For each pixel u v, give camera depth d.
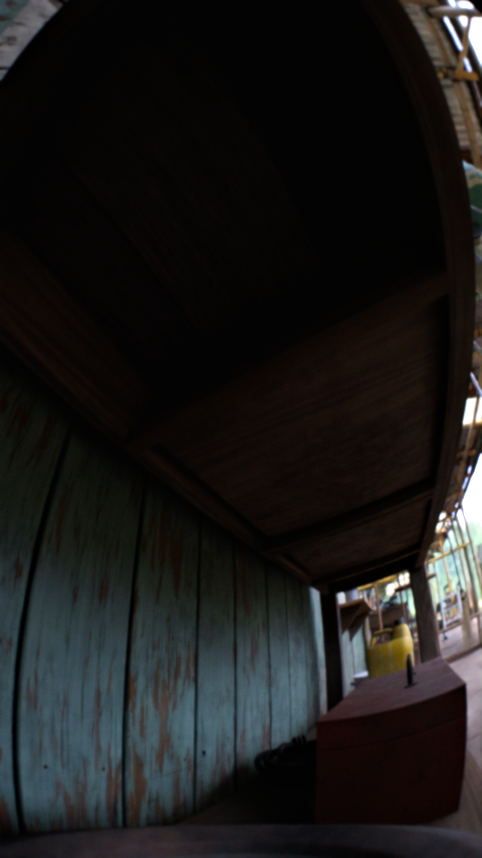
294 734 0.699
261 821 0.210
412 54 0.053
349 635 1.908
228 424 0.368
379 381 0.308
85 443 0.433
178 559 0.545
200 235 0.309
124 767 0.263
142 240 0.310
